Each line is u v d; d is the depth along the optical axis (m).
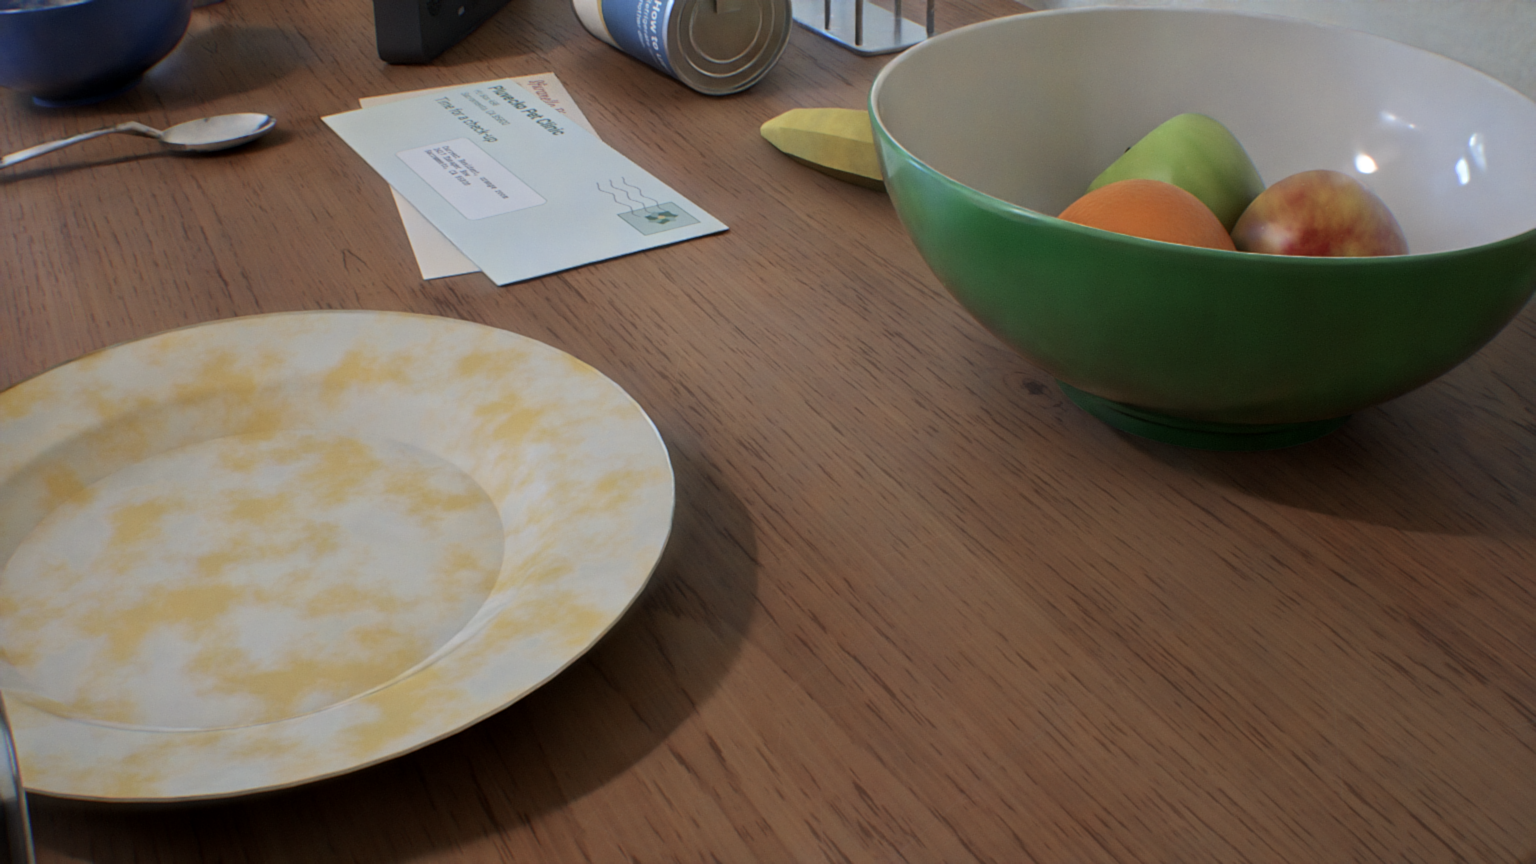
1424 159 0.656
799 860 0.421
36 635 0.489
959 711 0.470
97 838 0.422
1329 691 0.473
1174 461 0.582
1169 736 0.459
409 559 0.526
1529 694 0.468
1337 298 0.487
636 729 0.465
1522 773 0.438
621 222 0.756
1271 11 0.885
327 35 1.018
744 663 0.490
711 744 0.459
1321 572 0.524
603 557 0.500
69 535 0.537
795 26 1.011
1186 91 0.704
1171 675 0.482
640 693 0.478
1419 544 0.536
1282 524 0.548
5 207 0.797
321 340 0.620
